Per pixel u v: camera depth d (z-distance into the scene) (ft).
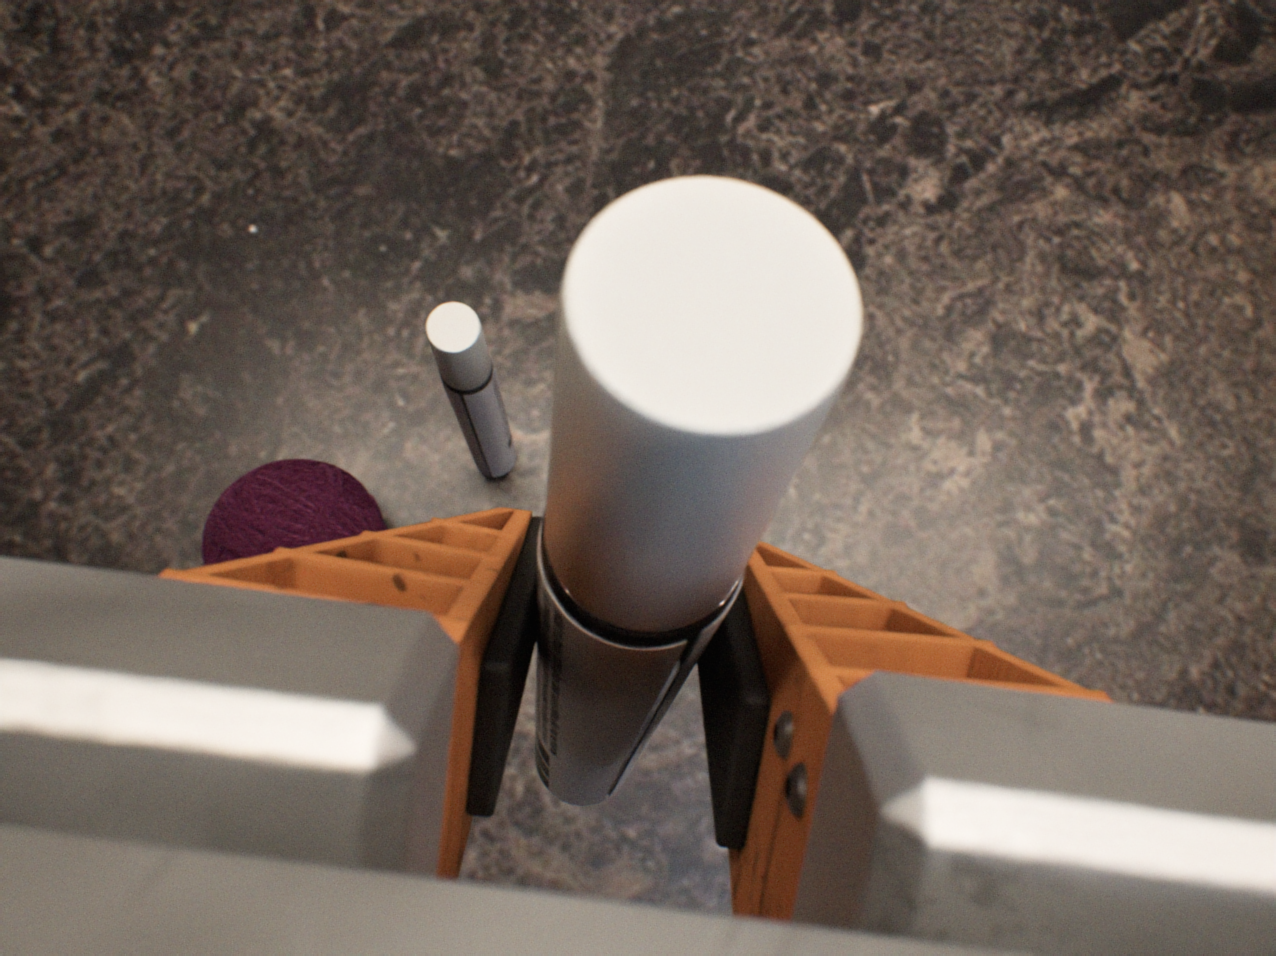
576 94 1.365
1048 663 1.229
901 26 1.411
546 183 1.335
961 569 1.249
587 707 0.299
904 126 1.378
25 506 1.213
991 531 1.261
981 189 1.363
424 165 1.333
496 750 0.229
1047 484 1.278
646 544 0.173
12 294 1.268
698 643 0.241
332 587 0.227
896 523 1.258
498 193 1.329
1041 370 1.310
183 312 1.274
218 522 1.064
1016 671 0.218
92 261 1.283
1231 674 1.236
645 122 1.361
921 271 1.333
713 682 0.277
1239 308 1.342
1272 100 1.412
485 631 0.225
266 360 1.265
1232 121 1.402
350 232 1.307
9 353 1.252
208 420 1.245
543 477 1.249
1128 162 1.381
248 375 1.260
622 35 1.388
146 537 1.211
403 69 1.361
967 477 1.275
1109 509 1.274
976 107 1.389
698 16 1.400
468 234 1.314
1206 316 1.337
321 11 1.374
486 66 1.368
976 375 1.305
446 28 1.378
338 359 1.270
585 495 0.170
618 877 1.153
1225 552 1.269
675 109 1.367
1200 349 1.327
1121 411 1.303
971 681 0.200
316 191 1.317
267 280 1.288
